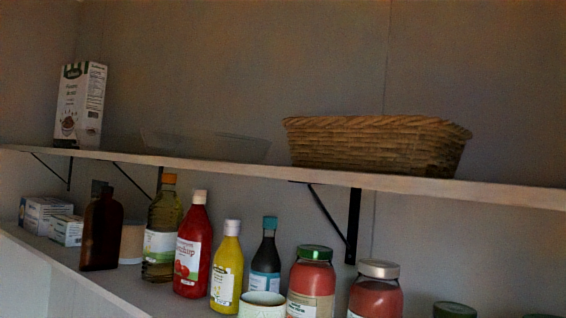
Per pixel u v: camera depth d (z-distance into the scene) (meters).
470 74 0.631
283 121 0.598
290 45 0.889
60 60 1.658
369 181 0.469
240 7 1.013
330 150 0.551
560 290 0.531
